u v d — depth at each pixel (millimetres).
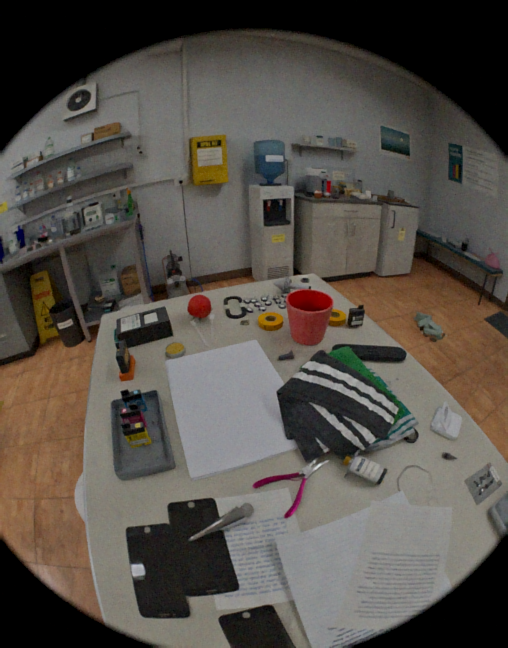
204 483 397
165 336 701
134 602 226
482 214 2292
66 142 1567
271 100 1935
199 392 549
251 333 707
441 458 388
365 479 374
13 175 1367
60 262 2194
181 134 1941
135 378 589
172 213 2359
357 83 1912
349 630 188
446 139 2247
